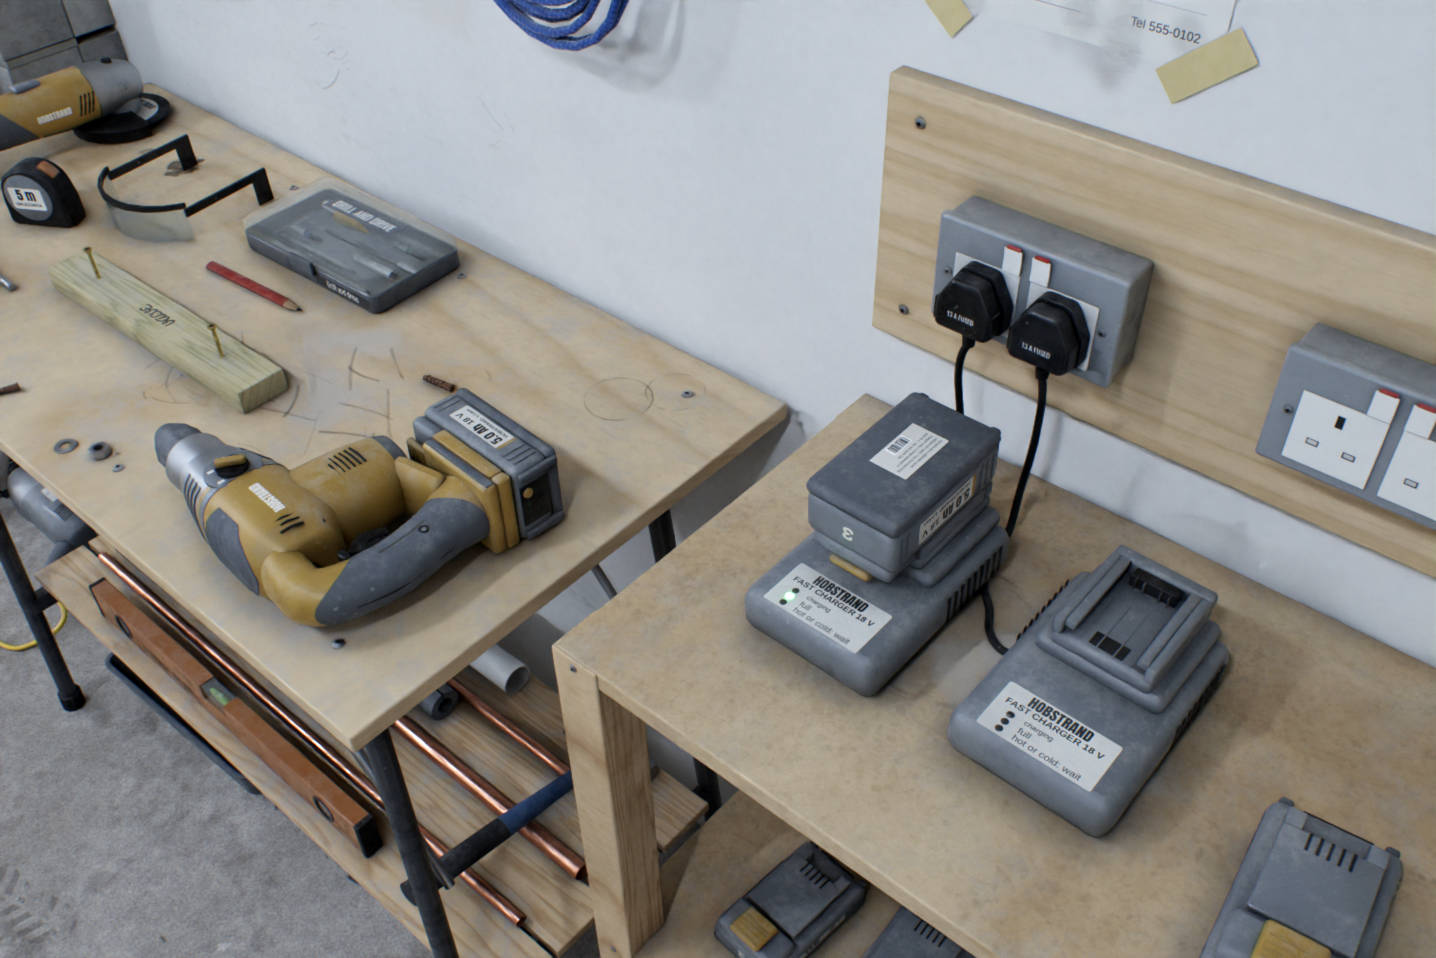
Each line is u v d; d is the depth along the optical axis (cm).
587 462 114.9
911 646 88.3
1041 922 75.8
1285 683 88.6
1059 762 79.2
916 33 91.6
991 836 80.2
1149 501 99.5
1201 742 85.1
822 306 112.5
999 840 80.0
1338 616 93.4
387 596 97.6
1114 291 84.8
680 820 155.7
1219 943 68.6
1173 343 88.6
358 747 94.0
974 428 89.7
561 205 130.1
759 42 101.7
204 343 125.4
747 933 112.9
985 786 82.9
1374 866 71.6
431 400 122.0
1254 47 76.4
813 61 99.0
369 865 152.0
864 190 102.4
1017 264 88.5
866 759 84.7
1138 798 82.0
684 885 121.7
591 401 121.4
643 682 89.9
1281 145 78.4
